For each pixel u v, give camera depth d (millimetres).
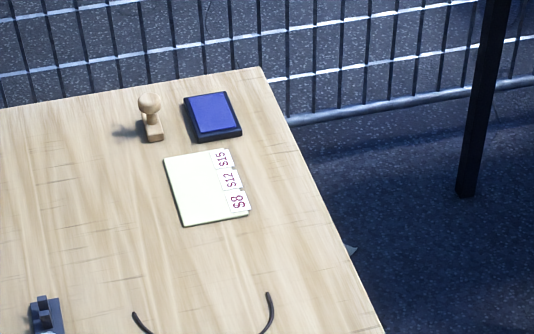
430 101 2025
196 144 1016
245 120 1041
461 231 1944
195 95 1074
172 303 865
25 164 1001
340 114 1995
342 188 2042
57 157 1008
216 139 1017
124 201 958
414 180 2053
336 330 838
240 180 975
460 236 1935
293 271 887
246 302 863
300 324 844
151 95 1004
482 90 1799
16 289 882
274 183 971
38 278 890
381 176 2065
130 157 1004
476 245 1917
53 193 970
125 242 919
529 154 2100
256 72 1101
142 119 1037
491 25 1691
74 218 944
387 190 2034
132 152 1010
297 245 910
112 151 1012
